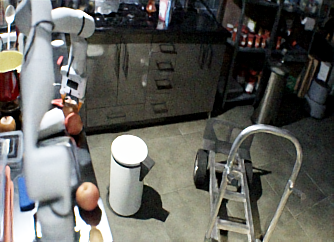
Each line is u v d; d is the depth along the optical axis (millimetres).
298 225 2269
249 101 3813
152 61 2544
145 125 2928
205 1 3191
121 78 2475
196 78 2870
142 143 1976
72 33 1050
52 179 545
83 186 893
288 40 3733
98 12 2246
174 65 2675
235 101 3725
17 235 771
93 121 2537
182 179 2447
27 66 624
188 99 2948
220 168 2229
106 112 2560
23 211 841
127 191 1915
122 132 2764
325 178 2843
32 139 565
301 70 4100
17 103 1189
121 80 2484
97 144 2557
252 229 1791
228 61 3791
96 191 894
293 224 2269
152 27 2396
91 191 877
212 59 2854
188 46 2649
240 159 2332
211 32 2652
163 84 2716
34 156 542
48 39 698
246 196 2018
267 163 2855
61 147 584
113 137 2679
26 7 704
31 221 794
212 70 2920
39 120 607
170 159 2612
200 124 3145
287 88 3962
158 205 2178
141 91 2636
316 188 2687
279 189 2581
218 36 2711
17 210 836
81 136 1185
